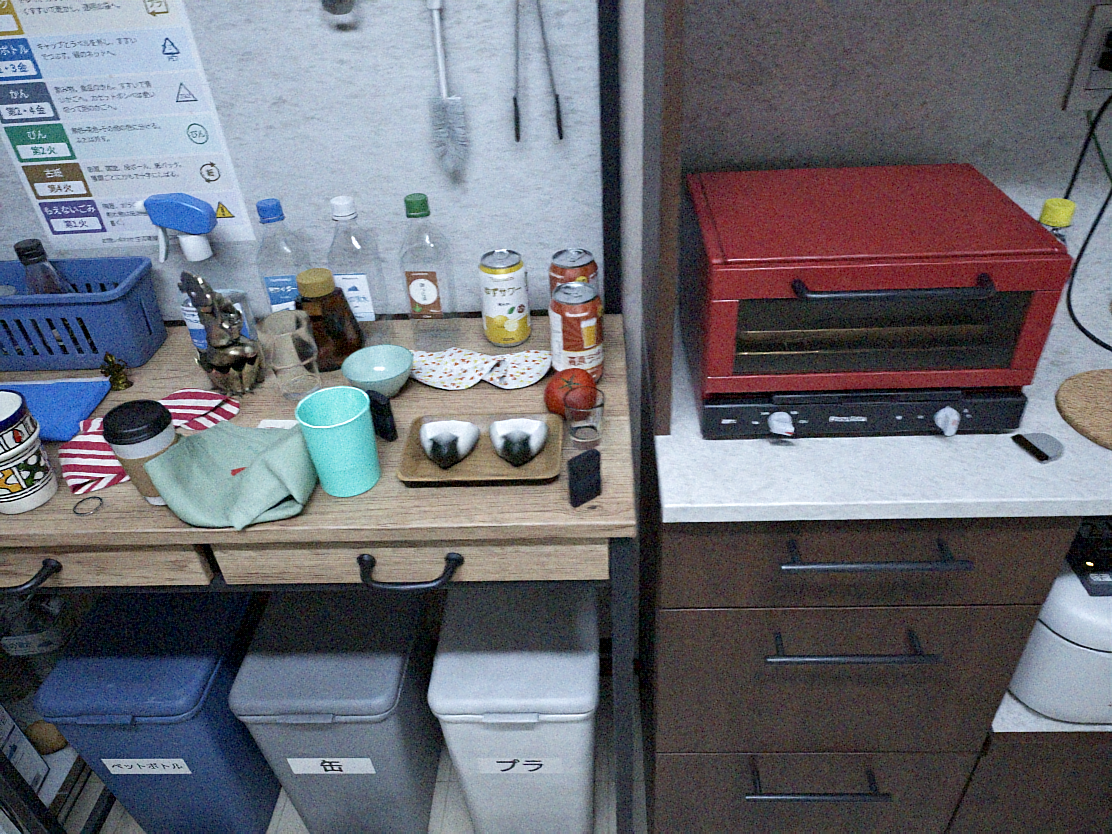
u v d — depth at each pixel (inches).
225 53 39.15
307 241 44.74
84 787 61.40
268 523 33.17
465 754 48.24
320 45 38.82
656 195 32.15
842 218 34.24
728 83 39.67
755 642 38.89
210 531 33.11
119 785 51.55
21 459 33.25
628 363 49.86
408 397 40.30
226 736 50.89
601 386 40.28
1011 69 38.96
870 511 32.78
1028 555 35.06
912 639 37.73
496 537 32.88
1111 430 34.90
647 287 40.23
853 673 40.06
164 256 42.29
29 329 42.36
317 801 52.20
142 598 52.57
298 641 49.09
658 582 37.78
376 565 34.63
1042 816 47.25
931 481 33.35
